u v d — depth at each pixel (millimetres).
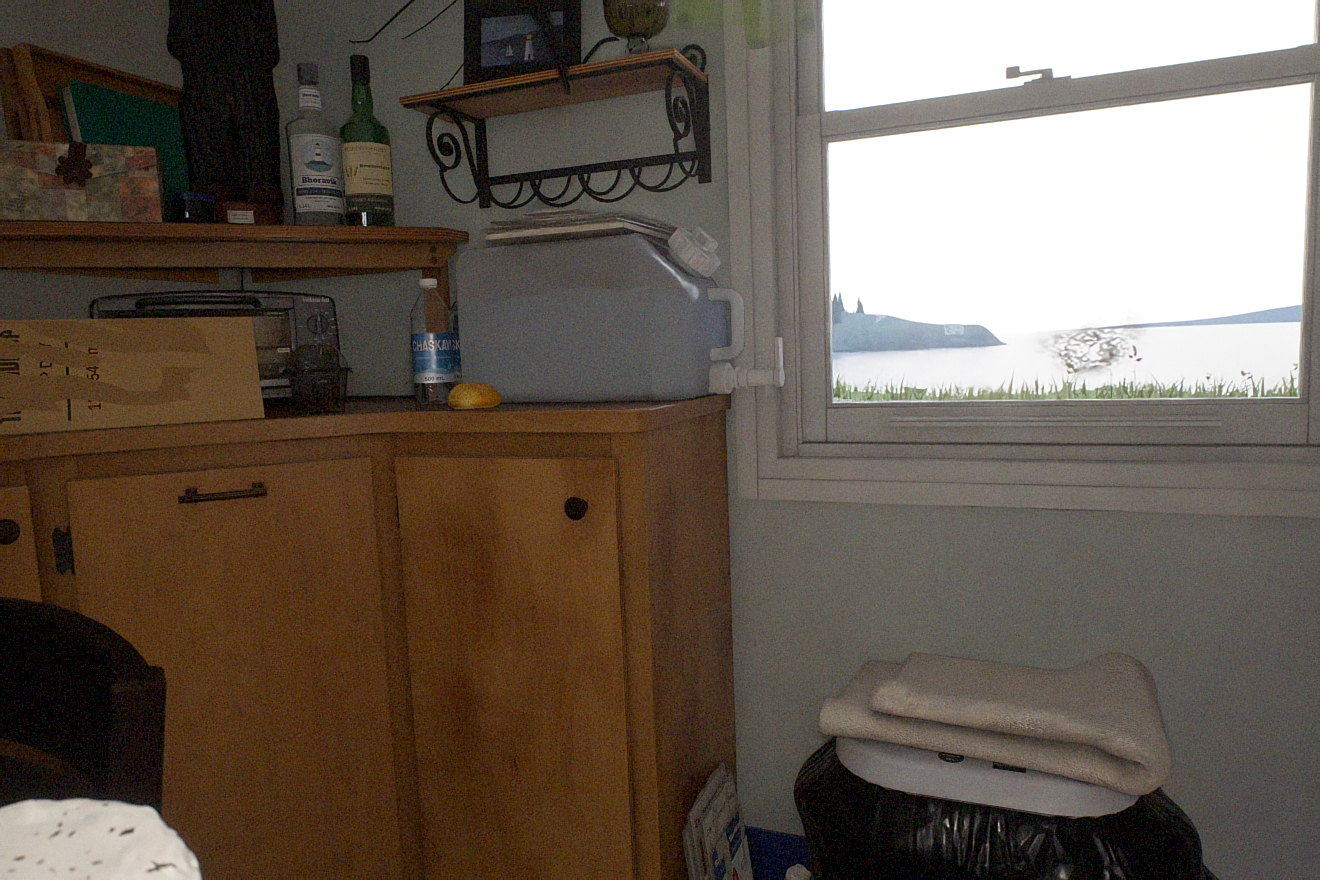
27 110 1369
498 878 1248
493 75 1403
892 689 1047
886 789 1049
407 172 1612
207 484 1145
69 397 1103
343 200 1675
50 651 485
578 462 1120
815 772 1159
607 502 1111
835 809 1084
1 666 509
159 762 385
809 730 1439
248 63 1479
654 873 1171
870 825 1039
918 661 1216
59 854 218
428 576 1233
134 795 380
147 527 1122
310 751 1225
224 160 1492
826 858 1103
